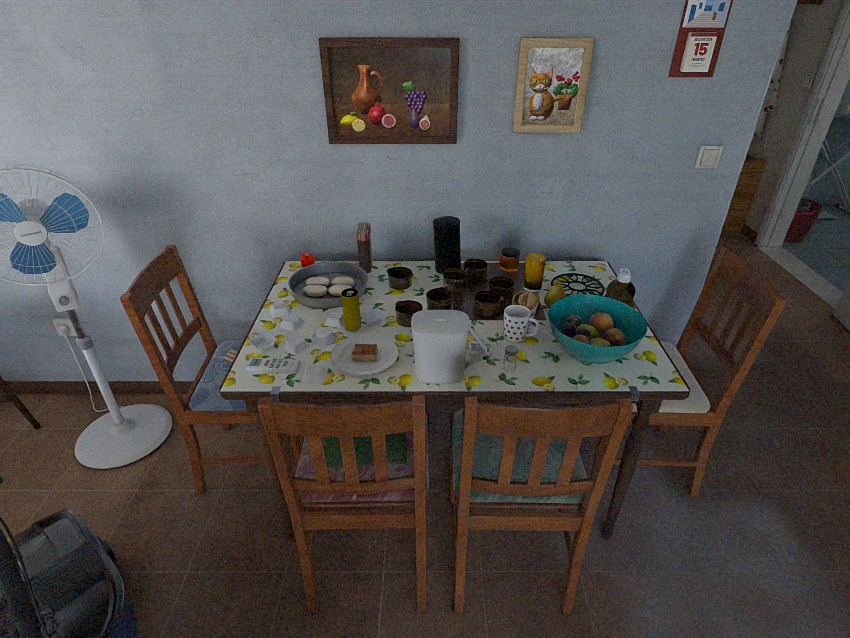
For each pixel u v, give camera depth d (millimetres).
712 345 1874
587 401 1503
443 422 2347
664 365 1500
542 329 1655
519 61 1712
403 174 1934
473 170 1927
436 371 1399
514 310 1614
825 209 4563
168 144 1874
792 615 1631
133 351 2378
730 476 2091
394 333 1636
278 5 1641
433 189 1966
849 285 2969
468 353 1548
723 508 1963
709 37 1668
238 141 1869
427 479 1503
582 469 1526
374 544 1837
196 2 1636
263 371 1467
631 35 1687
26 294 2213
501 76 1753
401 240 2079
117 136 1859
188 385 2484
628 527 1894
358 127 1835
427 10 1649
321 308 1757
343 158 1902
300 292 1849
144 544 1836
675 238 2076
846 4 3090
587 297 1622
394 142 1852
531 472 1279
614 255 2116
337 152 1890
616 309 1595
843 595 1684
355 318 1615
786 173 3610
